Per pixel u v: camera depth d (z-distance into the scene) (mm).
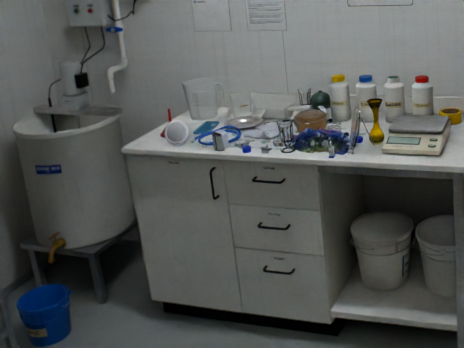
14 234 3148
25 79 3228
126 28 3225
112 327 2811
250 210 2571
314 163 2409
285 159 2438
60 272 3296
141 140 2718
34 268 3061
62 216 2899
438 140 2410
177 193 2647
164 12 3145
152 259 2770
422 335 2672
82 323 2846
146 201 2701
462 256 2376
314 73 3010
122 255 3456
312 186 2470
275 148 2541
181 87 3220
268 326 2778
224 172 2567
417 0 2802
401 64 2890
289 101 3054
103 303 2993
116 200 3050
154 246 2749
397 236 2650
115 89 3331
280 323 2757
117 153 3063
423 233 2672
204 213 2635
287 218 2534
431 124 2507
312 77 3018
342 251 2744
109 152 3002
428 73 2867
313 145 2502
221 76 3144
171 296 2792
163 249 2740
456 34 2793
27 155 2854
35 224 2975
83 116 3288
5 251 3090
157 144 2657
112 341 2711
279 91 3080
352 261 2884
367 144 2535
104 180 2980
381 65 2915
